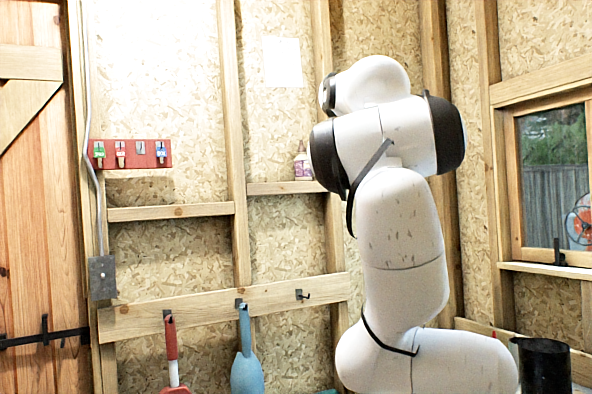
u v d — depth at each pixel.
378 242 0.535
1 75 1.089
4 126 1.090
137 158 1.151
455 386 0.569
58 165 1.154
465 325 1.557
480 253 1.582
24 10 1.129
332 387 1.467
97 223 1.101
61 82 1.144
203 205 1.235
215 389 1.303
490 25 1.439
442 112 0.562
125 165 1.138
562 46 1.264
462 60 1.603
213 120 1.317
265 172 1.383
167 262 1.254
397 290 0.546
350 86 0.637
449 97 1.657
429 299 0.549
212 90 1.318
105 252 1.128
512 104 1.371
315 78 1.456
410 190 0.517
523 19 1.371
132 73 1.224
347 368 0.644
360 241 0.564
